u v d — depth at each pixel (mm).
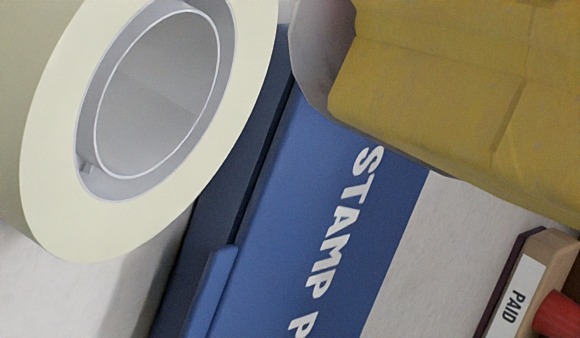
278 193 250
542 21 51
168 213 211
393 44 62
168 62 208
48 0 171
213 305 252
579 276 515
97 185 200
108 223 198
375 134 63
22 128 172
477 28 55
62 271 230
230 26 202
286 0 250
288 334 285
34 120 172
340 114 64
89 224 194
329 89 67
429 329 413
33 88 170
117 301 250
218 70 208
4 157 176
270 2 207
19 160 174
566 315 443
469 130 54
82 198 190
